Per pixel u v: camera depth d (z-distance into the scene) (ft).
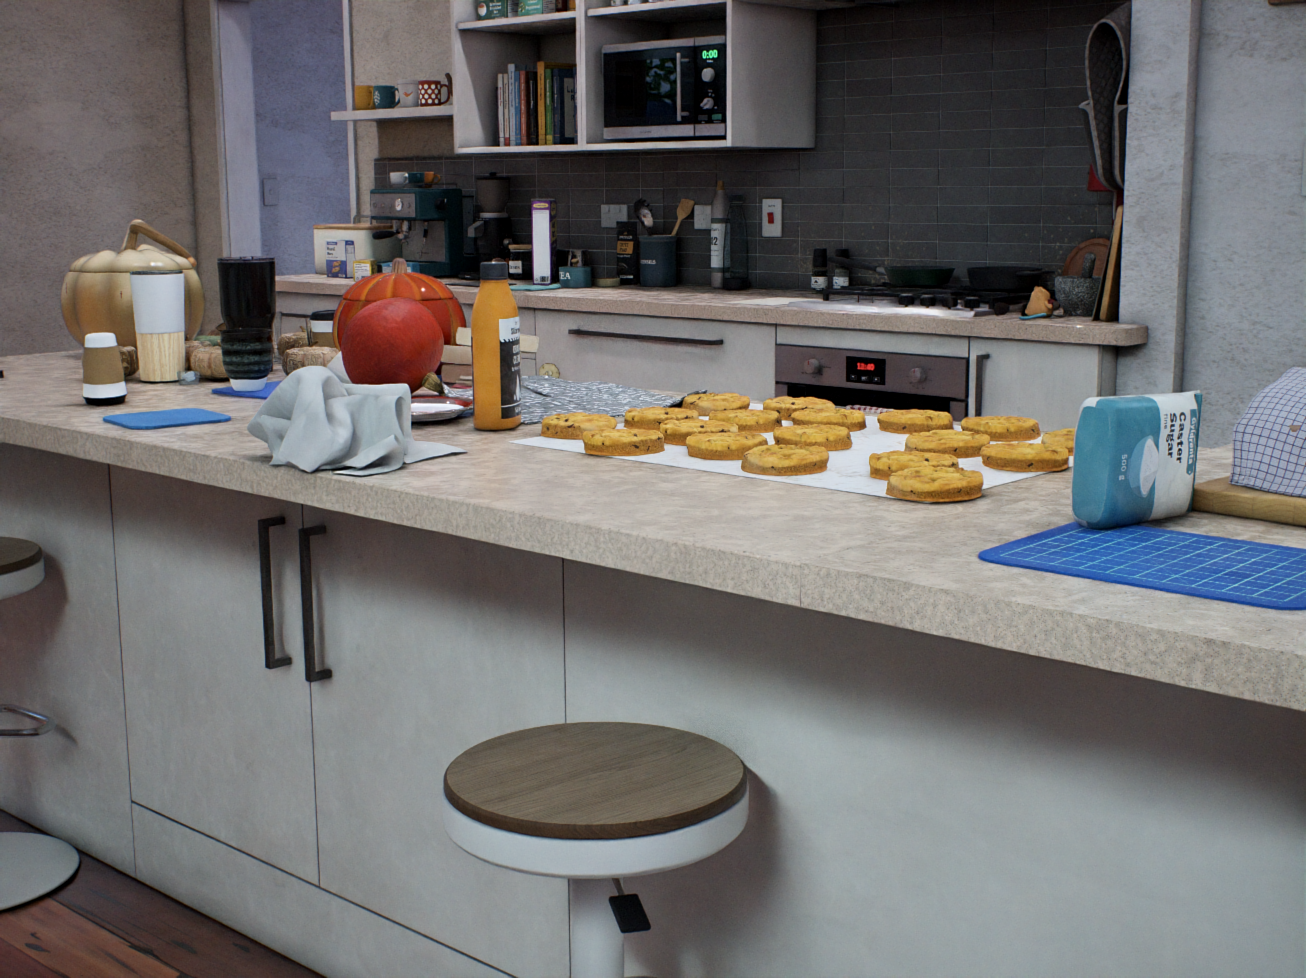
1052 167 14.759
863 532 5.251
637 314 15.778
